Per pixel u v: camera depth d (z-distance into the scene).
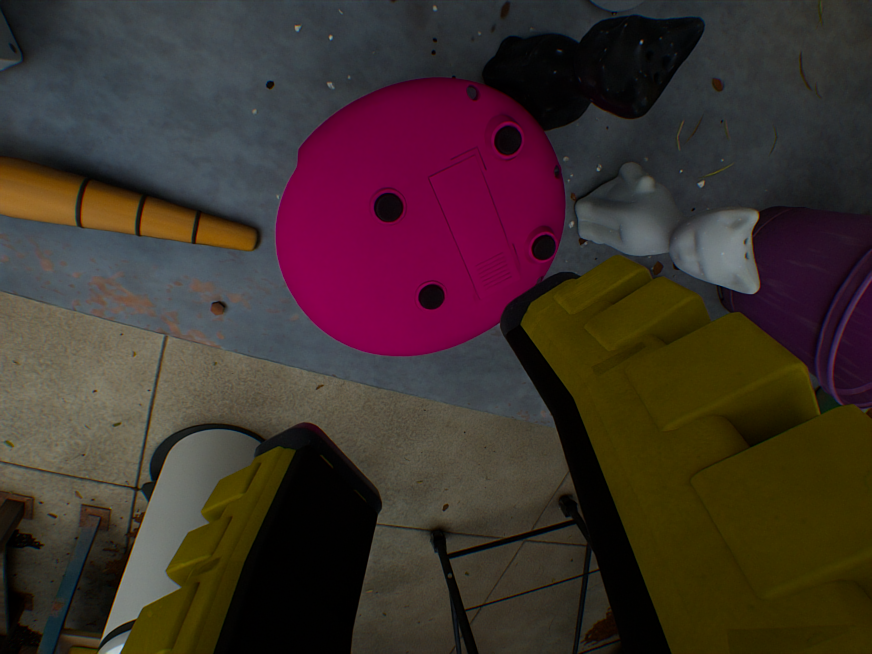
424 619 1.811
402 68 0.227
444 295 0.199
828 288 0.243
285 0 0.202
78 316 1.022
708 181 0.298
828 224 0.265
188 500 0.981
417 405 1.364
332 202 0.176
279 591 0.054
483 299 0.208
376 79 0.226
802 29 0.270
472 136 0.180
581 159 0.271
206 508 0.070
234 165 0.226
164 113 0.208
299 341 0.273
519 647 2.087
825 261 0.250
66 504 1.209
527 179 0.193
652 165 0.284
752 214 0.181
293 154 0.231
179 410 1.183
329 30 0.212
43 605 1.333
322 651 0.054
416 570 1.670
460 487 1.546
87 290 0.231
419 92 0.175
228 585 0.052
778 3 0.259
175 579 0.061
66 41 0.186
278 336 0.269
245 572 0.054
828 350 0.241
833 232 0.257
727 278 0.200
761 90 0.281
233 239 0.228
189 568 0.059
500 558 1.761
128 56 0.195
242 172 0.228
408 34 0.221
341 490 0.074
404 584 1.688
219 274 0.246
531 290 0.067
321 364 0.283
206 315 0.253
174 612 0.051
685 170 0.291
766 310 0.288
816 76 0.286
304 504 0.066
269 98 0.218
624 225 0.242
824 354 0.245
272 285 0.256
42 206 0.187
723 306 0.347
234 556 0.056
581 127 0.263
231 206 0.234
